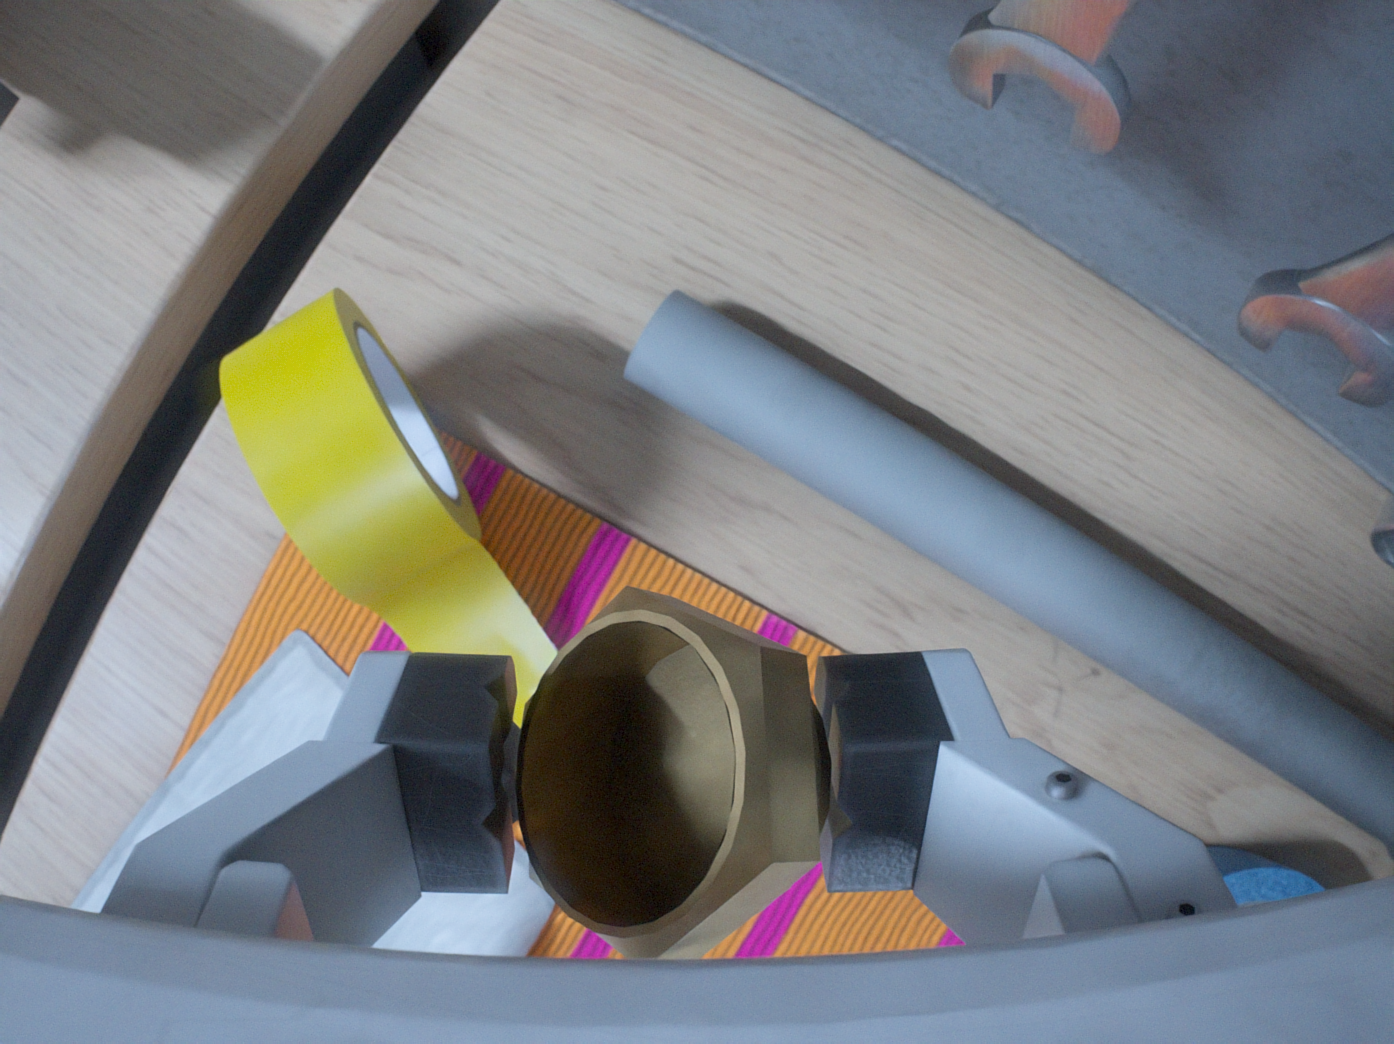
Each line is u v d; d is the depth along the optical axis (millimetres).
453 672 96
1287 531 345
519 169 352
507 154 352
